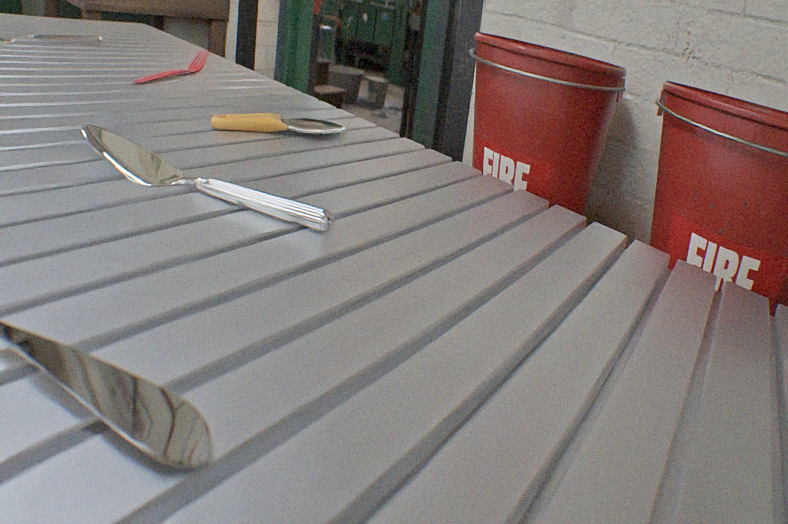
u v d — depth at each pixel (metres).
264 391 0.222
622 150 0.900
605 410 0.252
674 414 0.256
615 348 0.309
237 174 0.457
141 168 0.404
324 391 0.231
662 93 0.684
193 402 0.205
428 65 3.451
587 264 0.422
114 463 0.170
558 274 0.395
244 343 0.249
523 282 0.372
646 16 0.851
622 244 0.492
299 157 0.537
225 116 0.583
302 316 0.281
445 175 0.578
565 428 0.236
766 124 0.502
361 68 8.534
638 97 0.873
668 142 0.633
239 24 1.750
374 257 0.365
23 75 0.621
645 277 0.417
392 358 0.270
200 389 0.213
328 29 6.150
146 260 0.295
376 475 0.193
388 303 0.312
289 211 0.381
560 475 0.224
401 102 6.366
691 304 0.383
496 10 1.057
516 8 1.024
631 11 0.868
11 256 0.267
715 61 0.780
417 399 0.238
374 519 0.174
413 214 0.454
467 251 0.422
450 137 1.158
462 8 1.107
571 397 0.258
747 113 0.513
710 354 0.320
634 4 0.863
